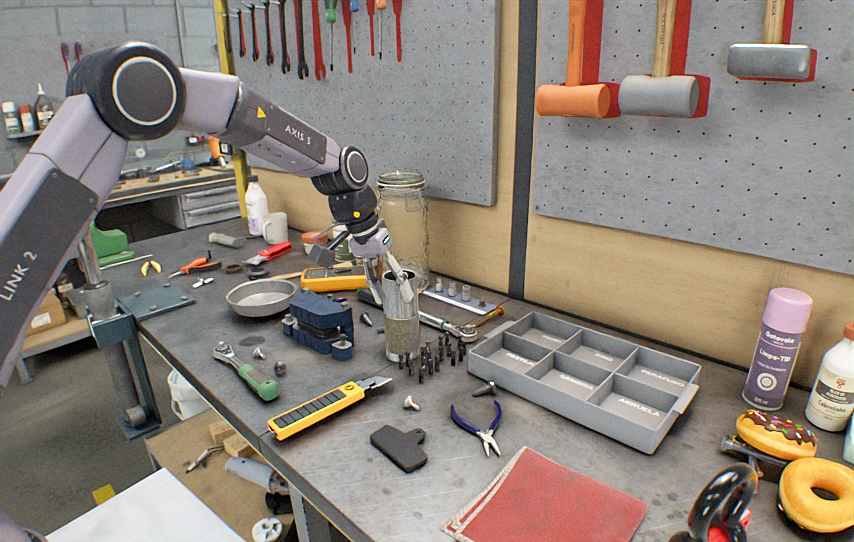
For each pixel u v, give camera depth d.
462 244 1.133
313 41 1.282
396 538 0.494
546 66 0.844
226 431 1.680
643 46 0.719
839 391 0.572
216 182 2.925
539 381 0.686
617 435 0.615
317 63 1.292
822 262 0.624
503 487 0.544
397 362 0.822
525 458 0.587
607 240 0.878
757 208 0.669
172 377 2.002
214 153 3.089
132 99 0.369
